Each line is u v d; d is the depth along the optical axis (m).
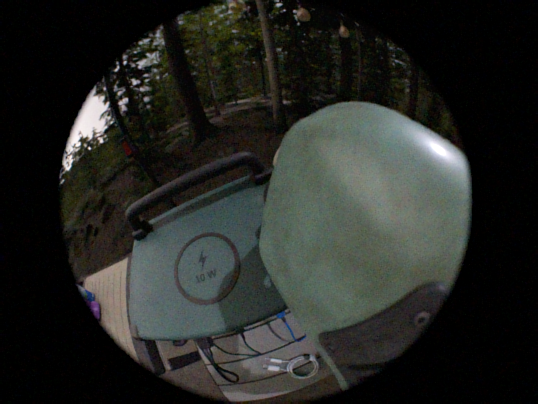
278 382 0.094
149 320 0.070
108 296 0.147
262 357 0.151
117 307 0.135
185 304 0.092
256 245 0.133
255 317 0.084
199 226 0.160
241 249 0.132
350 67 2.045
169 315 0.080
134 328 0.053
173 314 0.082
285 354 0.153
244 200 0.182
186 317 0.082
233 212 0.169
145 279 0.107
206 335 0.072
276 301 0.093
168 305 0.088
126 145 0.194
